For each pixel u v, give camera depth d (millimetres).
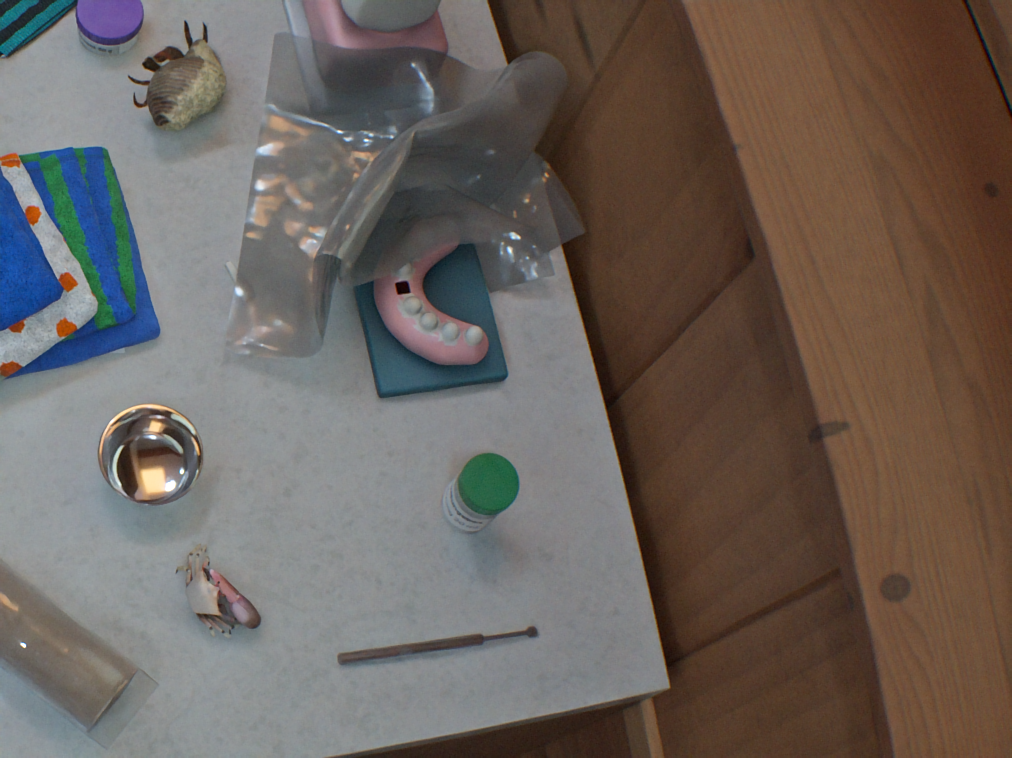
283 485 1103
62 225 1133
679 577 1086
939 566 792
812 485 878
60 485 1100
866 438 815
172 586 1079
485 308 1134
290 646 1068
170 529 1091
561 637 1072
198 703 1054
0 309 1078
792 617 919
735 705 1011
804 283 843
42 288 1081
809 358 829
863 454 812
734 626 1007
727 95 880
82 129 1185
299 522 1095
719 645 1030
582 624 1075
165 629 1070
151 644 1066
